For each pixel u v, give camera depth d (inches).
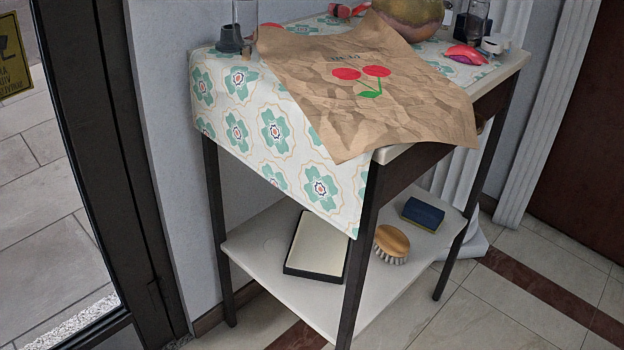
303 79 24.85
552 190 60.23
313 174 23.38
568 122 54.42
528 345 46.12
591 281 53.98
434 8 28.60
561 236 61.18
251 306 49.51
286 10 34.27
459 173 50.43
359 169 20.84
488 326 48.39
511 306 50.75
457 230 41.57
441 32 34.08
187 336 45.56
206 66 26.67
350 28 32.87
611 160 51.80
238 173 39.18
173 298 41.33
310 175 23.59
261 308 49.39
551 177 59.56
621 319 48.55
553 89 48.82
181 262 38.63
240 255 37.66
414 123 21.59
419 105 23.10
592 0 41.21
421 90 24.65
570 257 57.67
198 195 36.53
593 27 46.69
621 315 49.08
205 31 29.45
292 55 27.66
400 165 23.19
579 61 45.47
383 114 22.07
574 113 53.28
